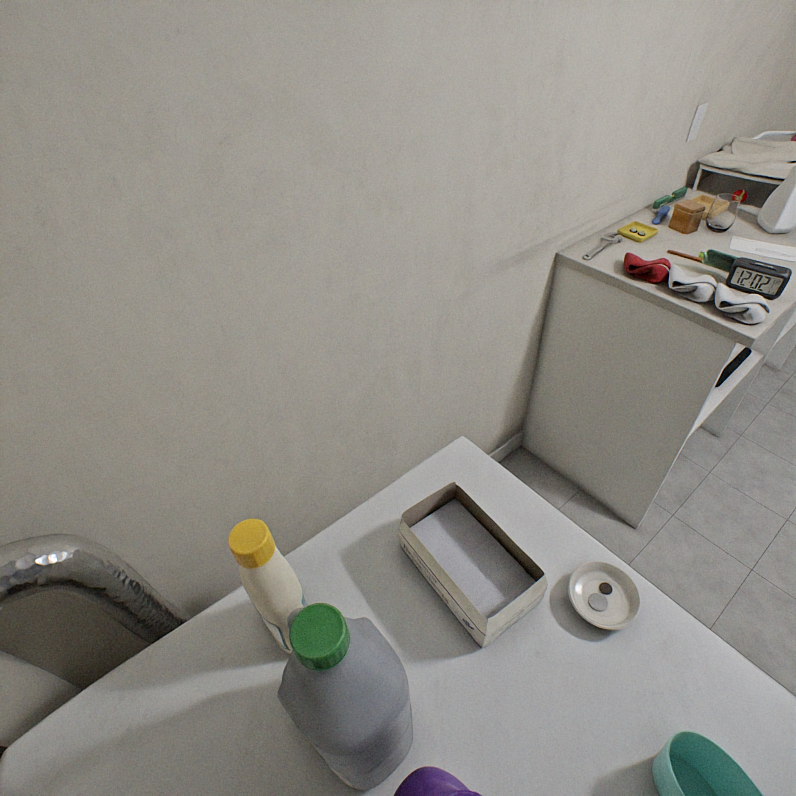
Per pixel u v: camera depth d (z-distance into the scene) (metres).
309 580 0.643
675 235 1.522
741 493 1.826
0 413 0.703
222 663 0.567
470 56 0.909
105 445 0.846
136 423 0.864
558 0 0.972
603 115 1.270
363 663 0.355
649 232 1.535
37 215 0.611
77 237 0.654
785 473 1.883
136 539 1.000
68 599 0.962
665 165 1.641
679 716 0.503
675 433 1.426
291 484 1.233
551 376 1.735
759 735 0.496
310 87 0.753
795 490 1.822
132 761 0.498
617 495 1.744
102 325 0.739
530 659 0.555
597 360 1.539
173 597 1.167
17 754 0.518
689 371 1.300
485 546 0.632
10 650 0.939
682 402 1.361
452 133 0.982
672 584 1.580
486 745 0.492
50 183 0.603
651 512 1.793
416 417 1.447
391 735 0.378
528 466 1.984
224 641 0.587
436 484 0.748
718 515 1.762
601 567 0.619
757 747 0.490
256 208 0.802
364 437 1.330
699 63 1.443
